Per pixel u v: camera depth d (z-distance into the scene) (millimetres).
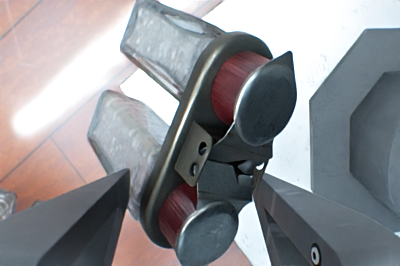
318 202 108
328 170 351
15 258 65
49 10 285
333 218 96
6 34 282
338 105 336
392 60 334
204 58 116
